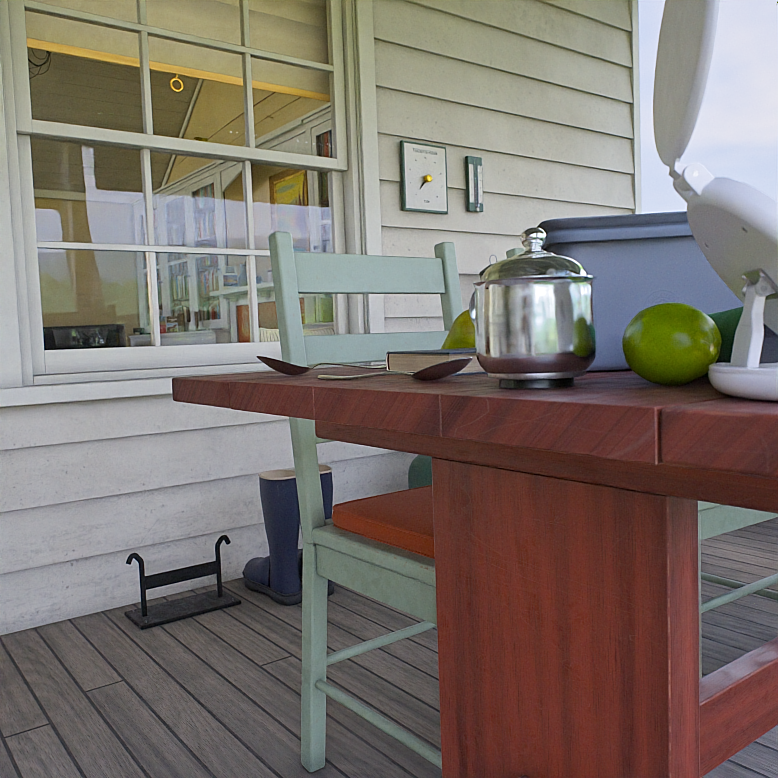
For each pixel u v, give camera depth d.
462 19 3.024
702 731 0.862
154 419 2.312
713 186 0.389
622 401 0.420
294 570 2.229
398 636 1.456
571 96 3.427
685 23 0.390
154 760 1.418
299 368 0.844
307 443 1.306
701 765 0.864
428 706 1.587
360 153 2.728
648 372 0.508
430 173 2.907
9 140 2.051
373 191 2.750
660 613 0.598
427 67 2.917
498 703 0.757
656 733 0.609
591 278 0.530
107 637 2.027
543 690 0.706
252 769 1.377
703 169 0.399
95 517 2.223
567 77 3.392
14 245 2.057
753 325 0.402
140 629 2.076
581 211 3.494
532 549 0.704
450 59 2.993
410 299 2.898
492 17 3.103
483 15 3.072
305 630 1.330
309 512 1.295
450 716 0.819
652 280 0.686
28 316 2.095
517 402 0.461
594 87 3.504
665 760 0.604
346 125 2.734
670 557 0.590
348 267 1.411
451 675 0.813
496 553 0.743
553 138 3.358
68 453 2.174
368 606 2.189
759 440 0.342
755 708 0.934
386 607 2.176
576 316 0.520
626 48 3.648
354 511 1.259
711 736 0.874
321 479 2.260
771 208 0.358
